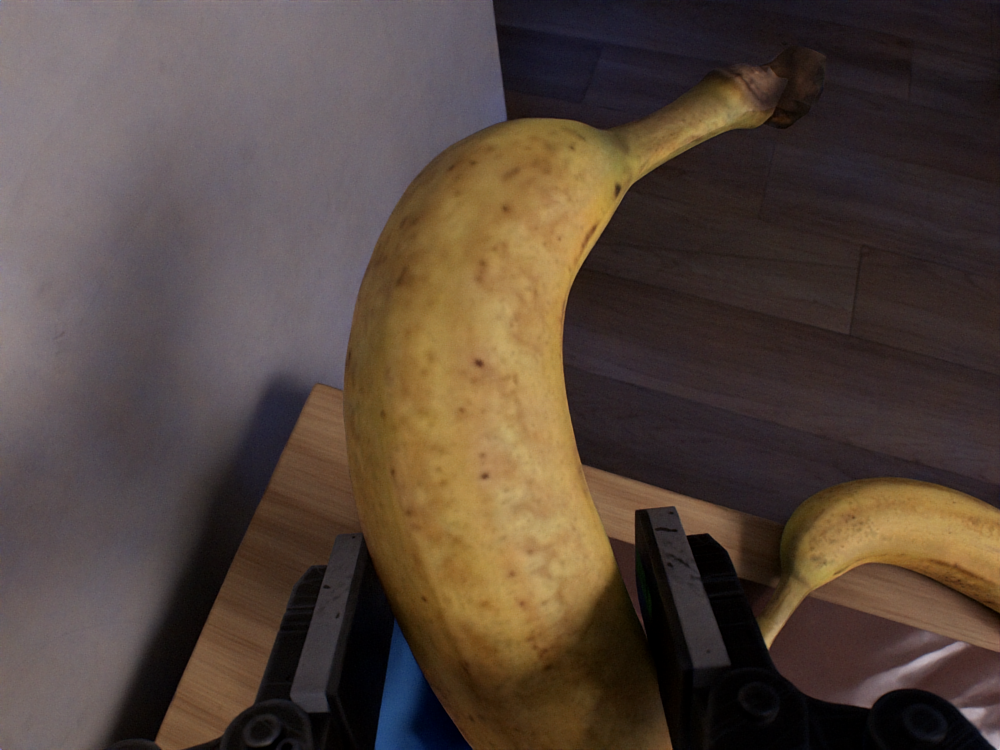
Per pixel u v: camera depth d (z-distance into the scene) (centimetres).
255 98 32.5
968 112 129.7
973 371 108.2
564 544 10.5
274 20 32.0
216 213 32.2
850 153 128.5
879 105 132.6
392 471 10.4
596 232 11.9
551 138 11.6
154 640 36.0
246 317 36.9
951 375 108.4
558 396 11.0
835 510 27.2
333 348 47.9
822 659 27.4
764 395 110.9
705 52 143.0
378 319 10.8
